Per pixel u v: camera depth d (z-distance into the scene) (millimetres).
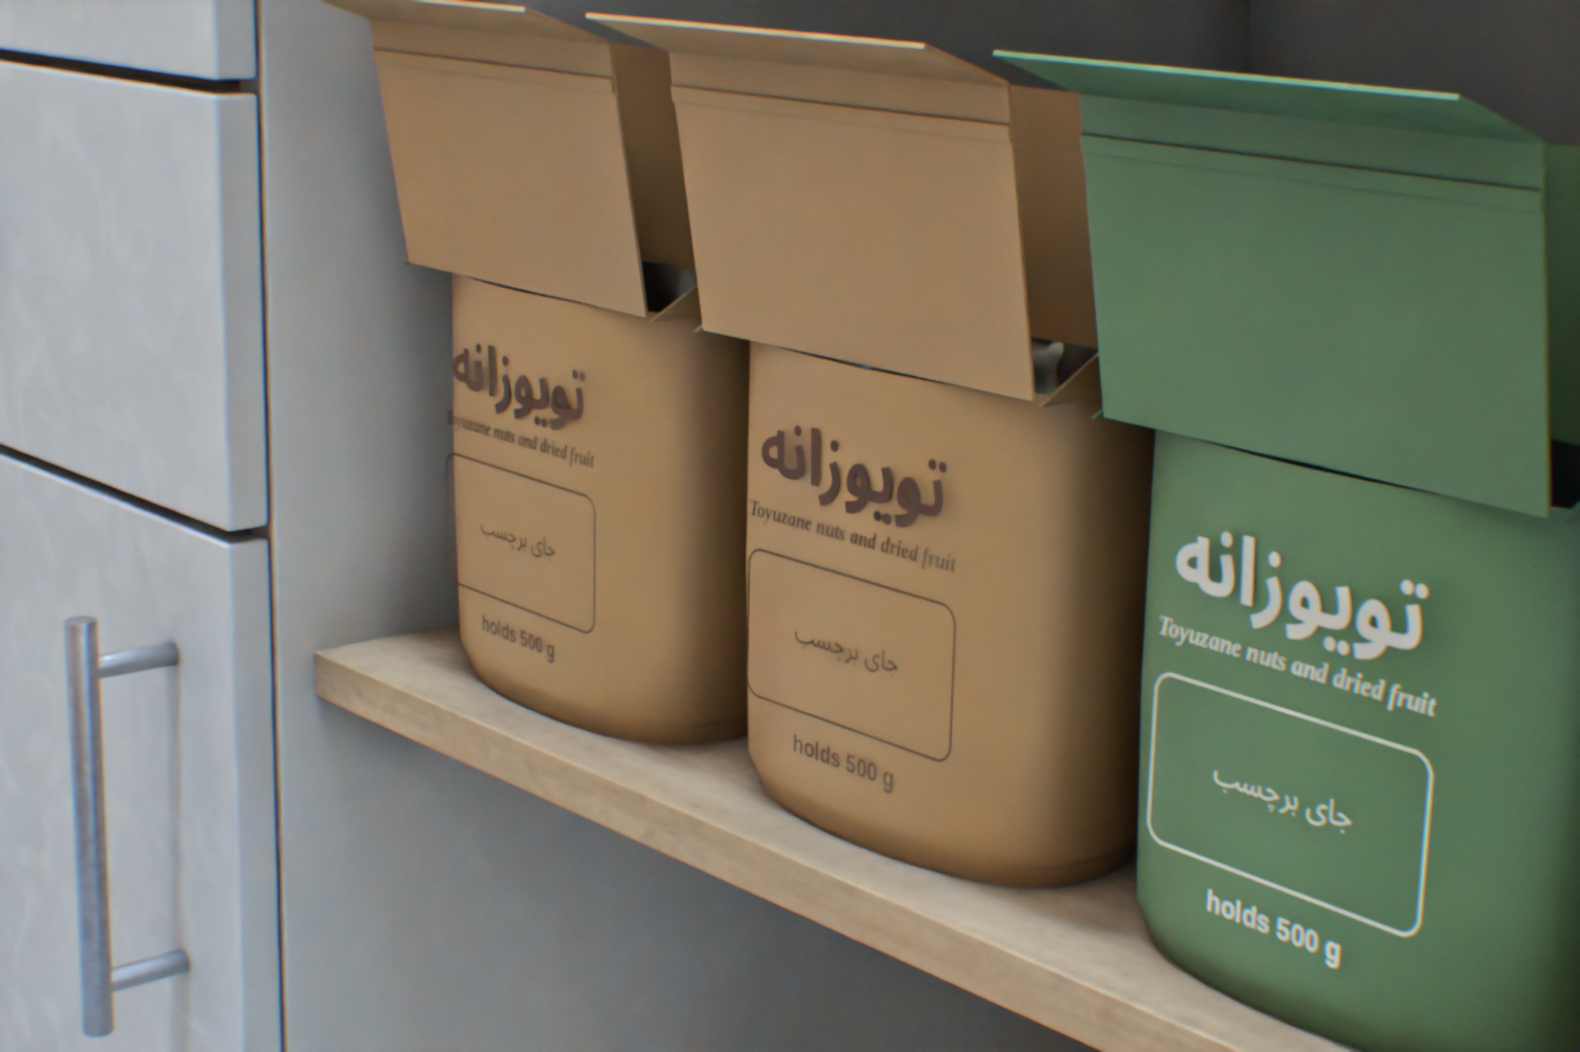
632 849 1165
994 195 740
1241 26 1322
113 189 1034
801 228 805
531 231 914
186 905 1073
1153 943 773
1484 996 679
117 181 1030
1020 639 788
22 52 1118
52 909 1170
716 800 882
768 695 868
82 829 1036
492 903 1120
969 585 792
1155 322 709
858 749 831
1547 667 654
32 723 1158
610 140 862
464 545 993
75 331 1075
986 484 782
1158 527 741
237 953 1047
